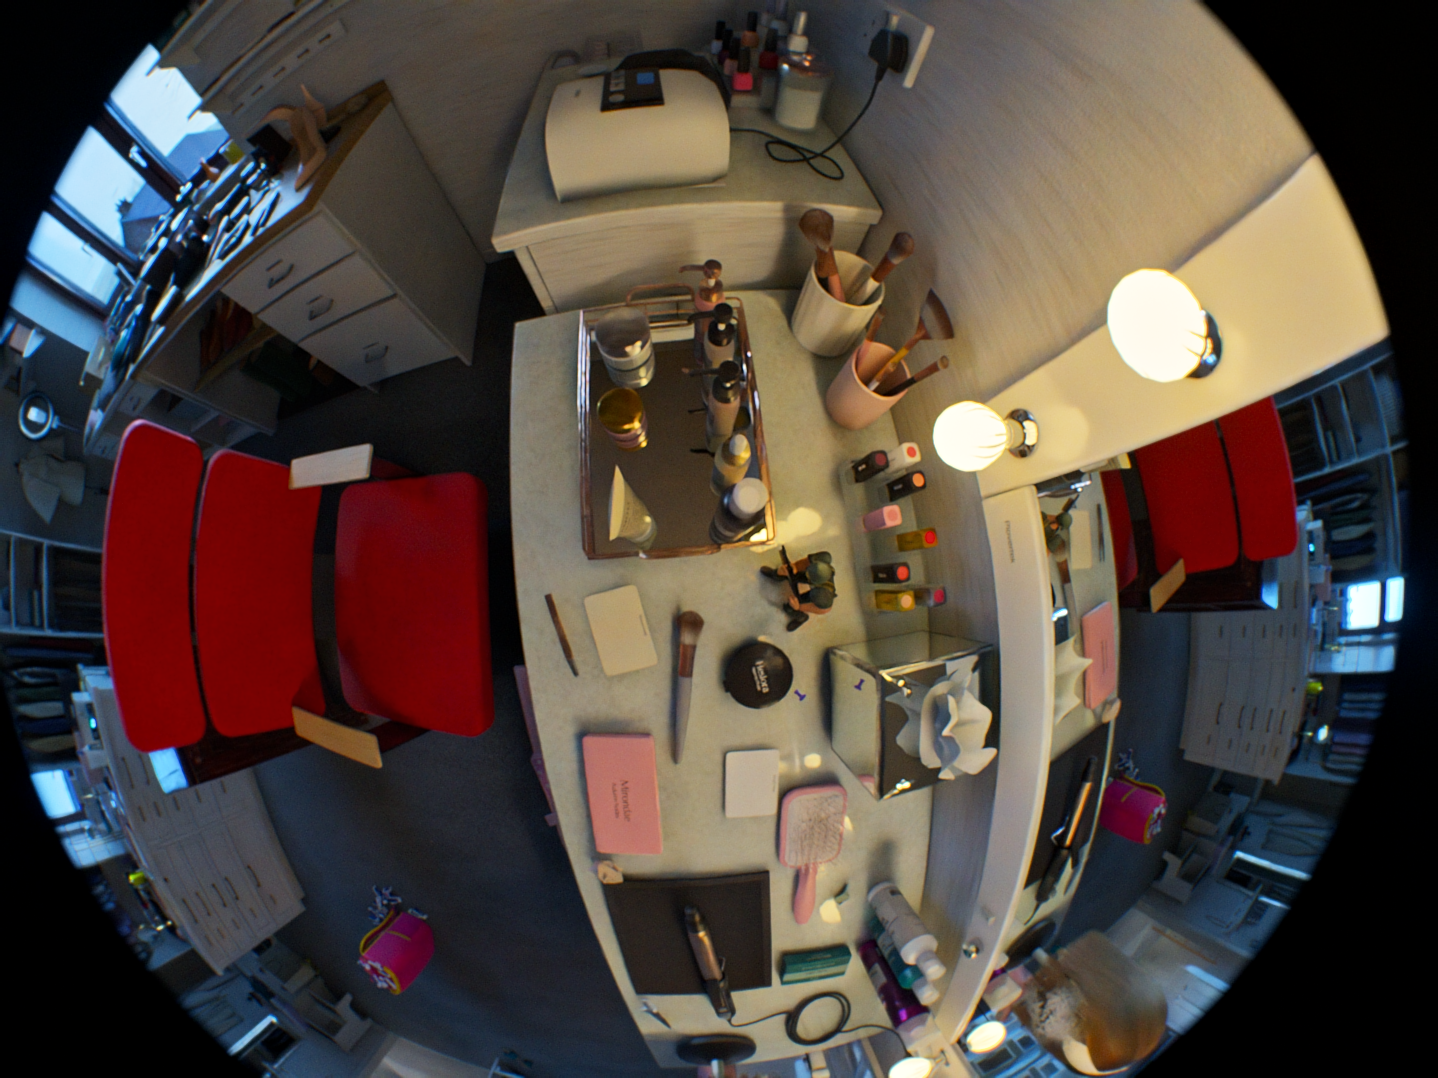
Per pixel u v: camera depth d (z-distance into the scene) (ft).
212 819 1.658
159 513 0.888
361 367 3.448
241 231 1.236
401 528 2.506
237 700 1.251
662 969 1.047
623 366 1.429
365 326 2.861
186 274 1.205
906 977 0.685
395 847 3.124
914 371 1.318
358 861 2.992
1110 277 0.435
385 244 2.331
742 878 1.160
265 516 1.750
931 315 0.996
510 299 4.366
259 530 1.701
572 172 0.992
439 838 3.217
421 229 2.834
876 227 1.290
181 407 2.403
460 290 3.822
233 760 1.404
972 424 0.683
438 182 2.970
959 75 0.520
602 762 1.210
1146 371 0.275
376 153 1.831
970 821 0.982
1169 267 0.283
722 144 0.991
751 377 1.476
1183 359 0.213
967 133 0.633
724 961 1.039
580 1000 2.705
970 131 0.618
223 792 2.163
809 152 1.193
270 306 1.992
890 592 1.192
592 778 1.198
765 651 1.286
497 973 2.739
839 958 1.001
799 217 1.238
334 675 3.525
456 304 3.756
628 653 1.330
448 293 3.553
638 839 1.156
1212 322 0.204
